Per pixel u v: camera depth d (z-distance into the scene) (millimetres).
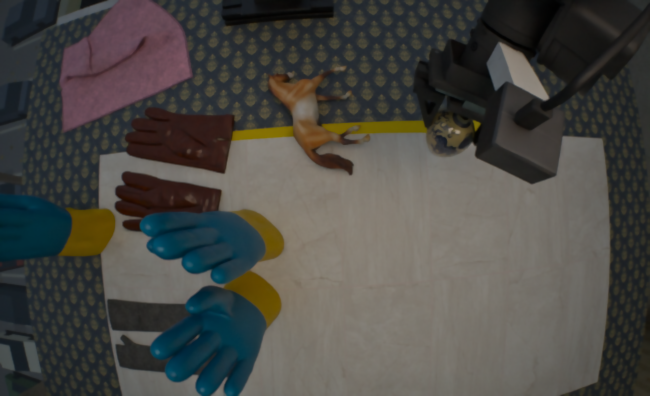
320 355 533
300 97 501
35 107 551
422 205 545
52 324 533
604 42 132
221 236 332
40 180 545
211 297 313
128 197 530
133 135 534
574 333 537
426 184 546
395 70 557
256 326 380
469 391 532
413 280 540
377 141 548
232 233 354
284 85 518
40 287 536
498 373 533
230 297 375
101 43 554
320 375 532
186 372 229
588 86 164
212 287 345
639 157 556
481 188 546
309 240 541
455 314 538
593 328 537
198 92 553
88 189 545
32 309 533
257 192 543
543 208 546
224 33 558
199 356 257
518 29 184
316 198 544
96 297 537
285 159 546
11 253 326
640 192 553
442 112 298
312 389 531
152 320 526
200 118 536
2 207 305
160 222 244
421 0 564
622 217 550
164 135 525
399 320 537
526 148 133
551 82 560
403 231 543
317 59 557
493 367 534
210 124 536
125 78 551
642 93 924
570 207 547
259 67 556
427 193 545
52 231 382
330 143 547
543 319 538
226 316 345
